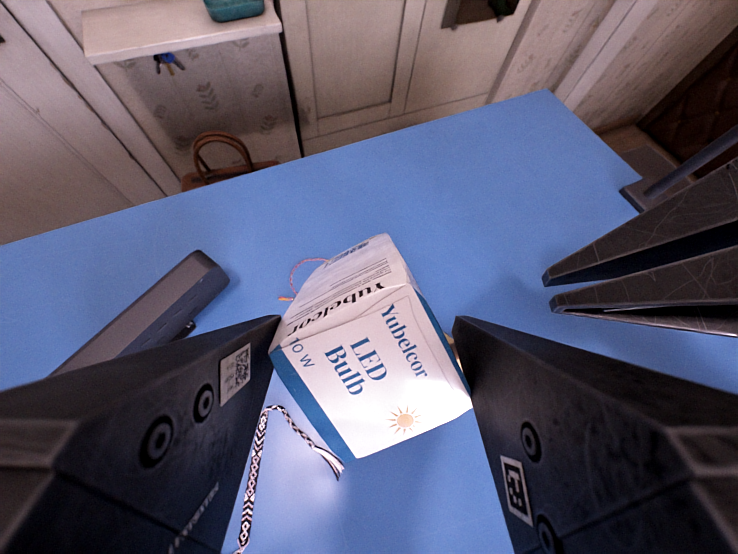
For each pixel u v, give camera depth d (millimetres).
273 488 302
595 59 1182
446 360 104
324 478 308
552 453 60
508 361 79
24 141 730
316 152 1159
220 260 407
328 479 308
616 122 1891
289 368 104
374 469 314
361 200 465
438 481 313
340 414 109
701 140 1725
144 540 50
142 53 545
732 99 1559
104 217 426
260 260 411
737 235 92
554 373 59
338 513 296
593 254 112
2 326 354
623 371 58
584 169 521
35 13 545
